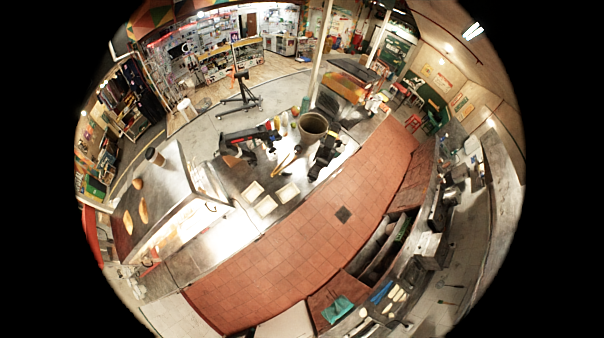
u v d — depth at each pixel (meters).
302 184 0.972
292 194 0.929
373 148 2.403
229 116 2.406
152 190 0.331
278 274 1.307
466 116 1.320
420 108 3.744
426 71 2.751
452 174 1.023
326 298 0.912
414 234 0.847
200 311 0.706
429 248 0.631
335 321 0.520
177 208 0.348
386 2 0.430
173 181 0.371
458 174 0.913
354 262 1.327
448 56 1.351
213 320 0.678
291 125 1.170
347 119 1.334
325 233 1.629
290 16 2.859
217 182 0.805
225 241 0.715
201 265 0.587
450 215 0.878
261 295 1.118
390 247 1.122
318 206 1.798
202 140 2.084
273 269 1.334
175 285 0.413
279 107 2.632
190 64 2.208
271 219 0.833
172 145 0.440
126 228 0.186
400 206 1.399
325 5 0.427
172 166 0.397
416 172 1.695
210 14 1.778
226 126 2.279
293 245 1.519
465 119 1.355
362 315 0.485
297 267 1.380
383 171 2.183
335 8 2.662
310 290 1.223
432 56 2.108
